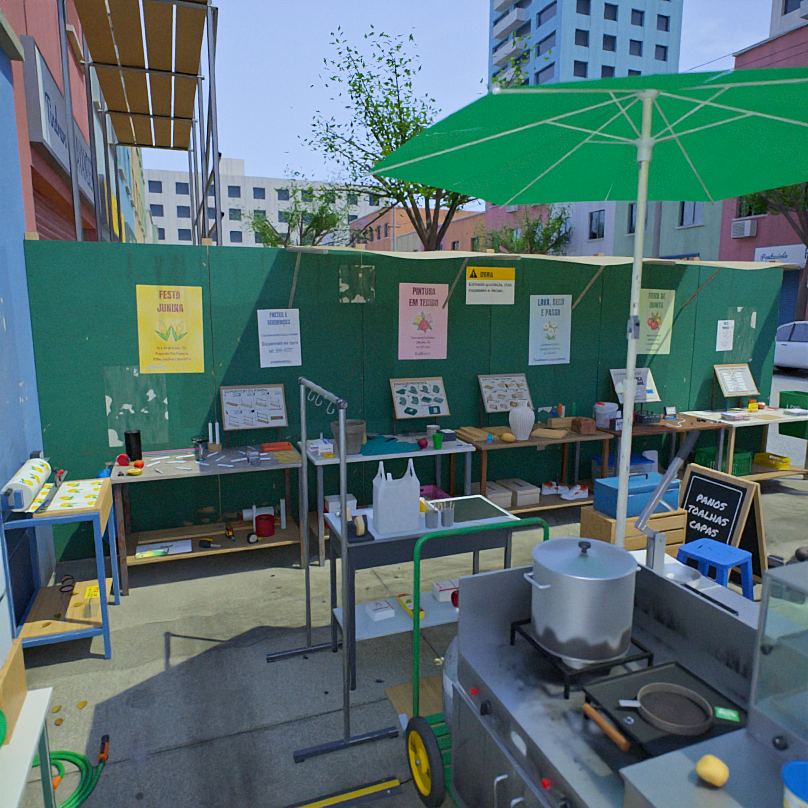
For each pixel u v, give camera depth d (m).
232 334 4.412
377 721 2.683
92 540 4.295
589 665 1.890
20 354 3.641
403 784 2.330
